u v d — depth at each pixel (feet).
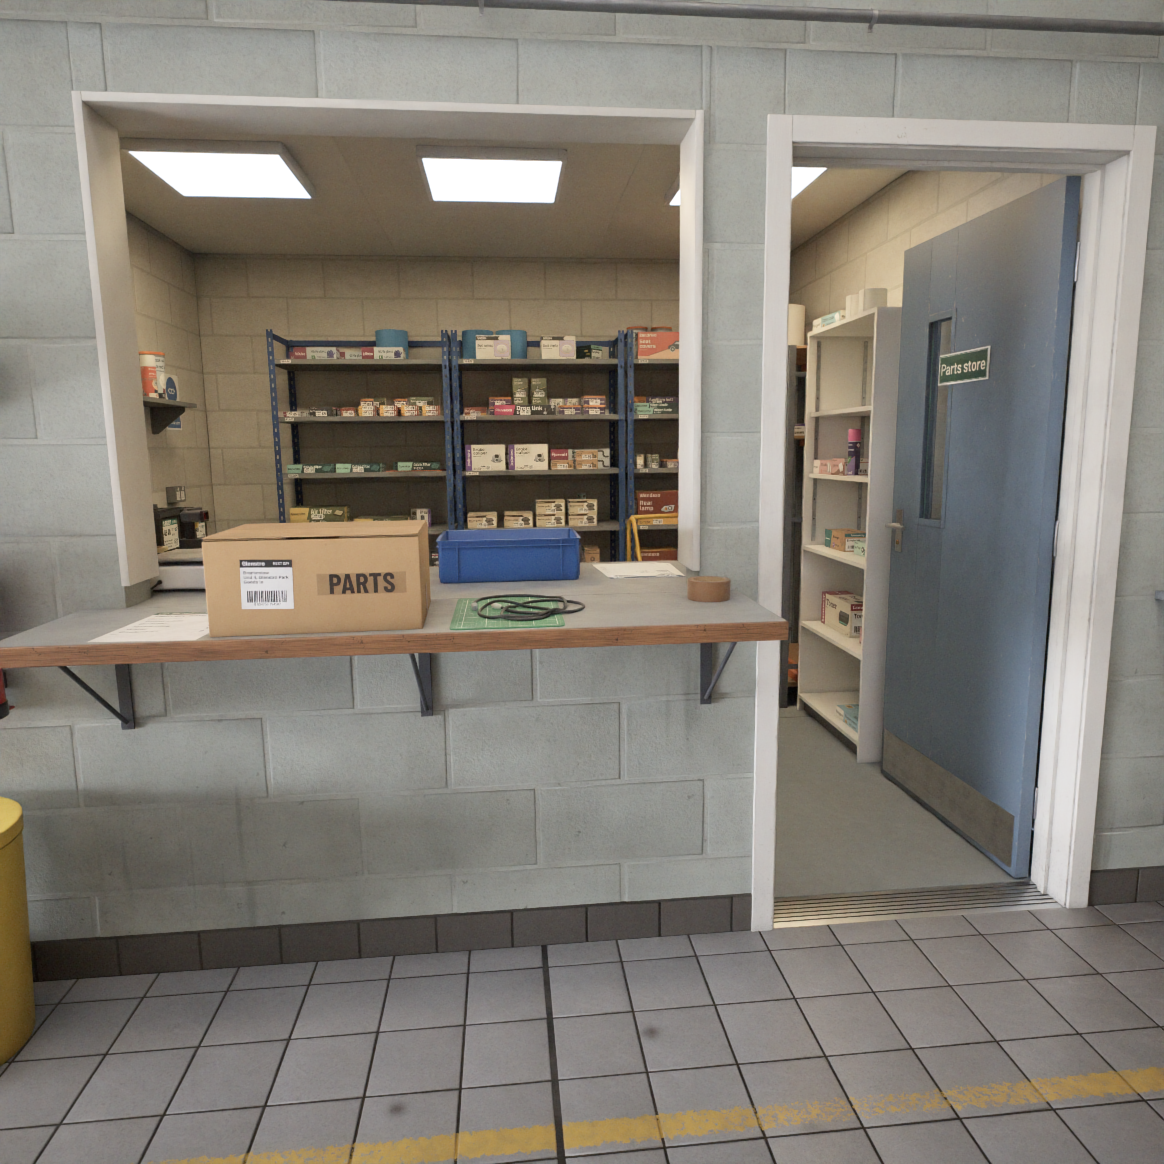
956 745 9.241
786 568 13.518
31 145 5.948
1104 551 7.261
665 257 17.034
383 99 6.142
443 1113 5.473
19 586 6.405
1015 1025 6.239
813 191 12.737
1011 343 8.073
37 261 6.069
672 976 6.864
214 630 5.430
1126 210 6.827
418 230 14.726
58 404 6.233
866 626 11.129
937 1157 5.091
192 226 14.298
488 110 6.190
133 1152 5.195
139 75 5.950
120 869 6.832
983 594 8.655
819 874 8.471
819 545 13.281
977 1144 5.188
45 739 6.606
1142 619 7.448
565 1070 5.840
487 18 6.131
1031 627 7.919
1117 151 6.762
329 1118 5.443
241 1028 6.304
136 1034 6.251
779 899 8.016
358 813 6.971
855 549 12.125
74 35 5.869
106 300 6.195
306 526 6.074
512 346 16.405
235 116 6.212
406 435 17.181
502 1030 6.250
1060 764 7.810
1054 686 7.800
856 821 9.657
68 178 6.006
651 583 7.406
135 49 5.922
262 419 16.831
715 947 7.256
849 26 6.405
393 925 7.130
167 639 5.390
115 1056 6.027
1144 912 7.719
